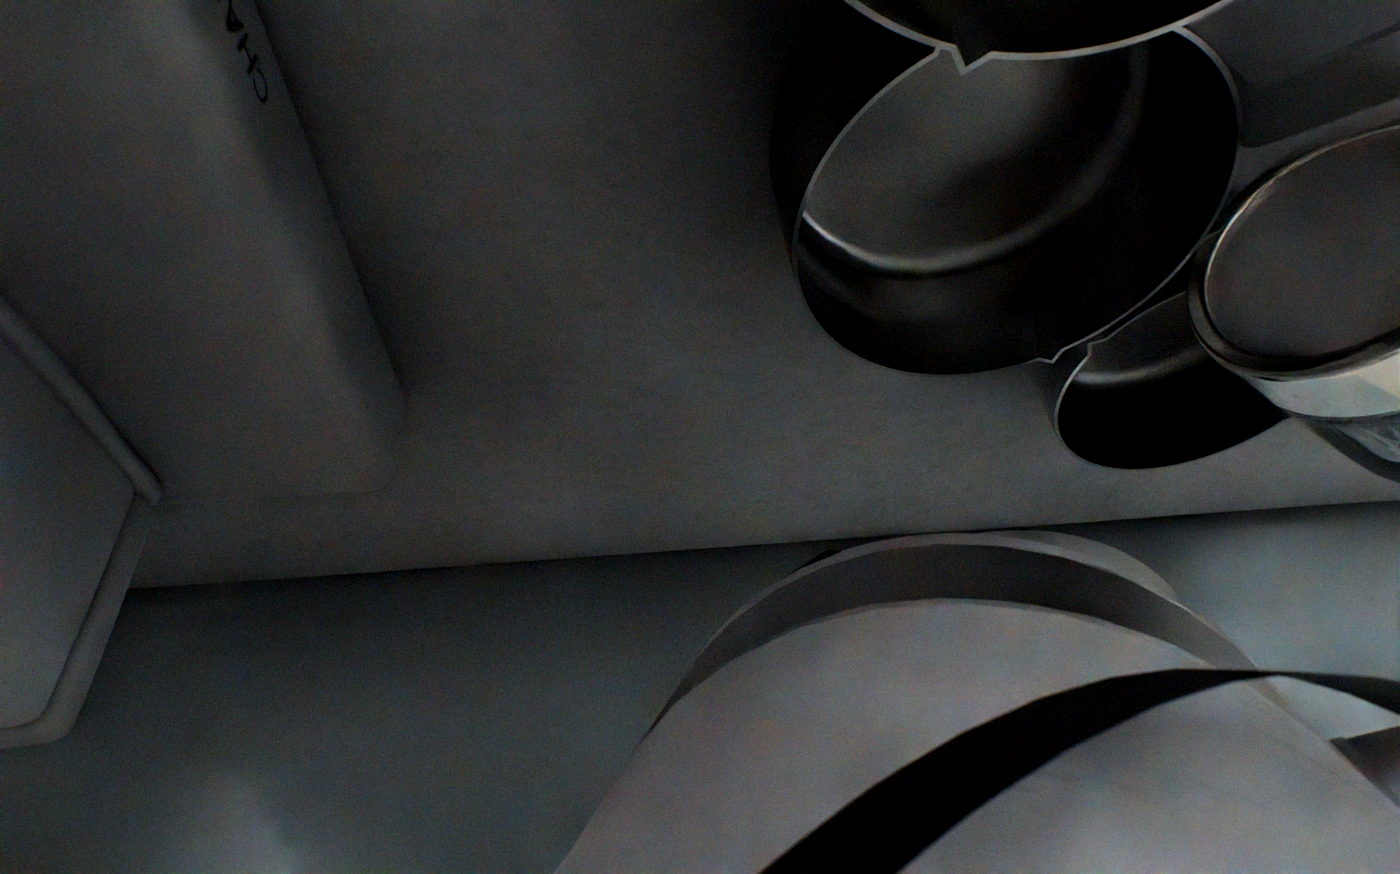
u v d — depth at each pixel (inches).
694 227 7.06
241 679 10.31
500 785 9.54
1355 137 5.29
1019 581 3.19
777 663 2.85
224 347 6.08
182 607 10.91
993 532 5.46
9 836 9.27
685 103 6.22
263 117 5.28
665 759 2.61
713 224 7.05
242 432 6.78
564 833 9.23
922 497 10.38
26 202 5.10
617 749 9.80
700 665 3.63
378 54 5.76
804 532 10.77
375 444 7.19
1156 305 6.55
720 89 6.16
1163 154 6.25
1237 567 11.29
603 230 7.01
